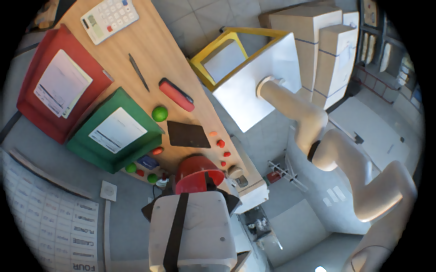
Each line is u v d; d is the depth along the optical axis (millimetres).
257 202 1965
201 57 856
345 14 462
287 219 3067
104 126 418
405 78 592
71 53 221
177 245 97
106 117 402
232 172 888
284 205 3328
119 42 273
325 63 664
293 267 1885
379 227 84
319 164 351
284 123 2185
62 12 221
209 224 128
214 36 951
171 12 726
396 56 685
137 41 292
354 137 1520
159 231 119
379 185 140
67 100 294
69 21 161
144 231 525
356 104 1744
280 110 460
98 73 300
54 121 309
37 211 152
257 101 593
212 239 111
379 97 1535
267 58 451
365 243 79
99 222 355
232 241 111
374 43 937
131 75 350
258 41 1076
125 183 601
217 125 621
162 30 296
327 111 2000
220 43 822
